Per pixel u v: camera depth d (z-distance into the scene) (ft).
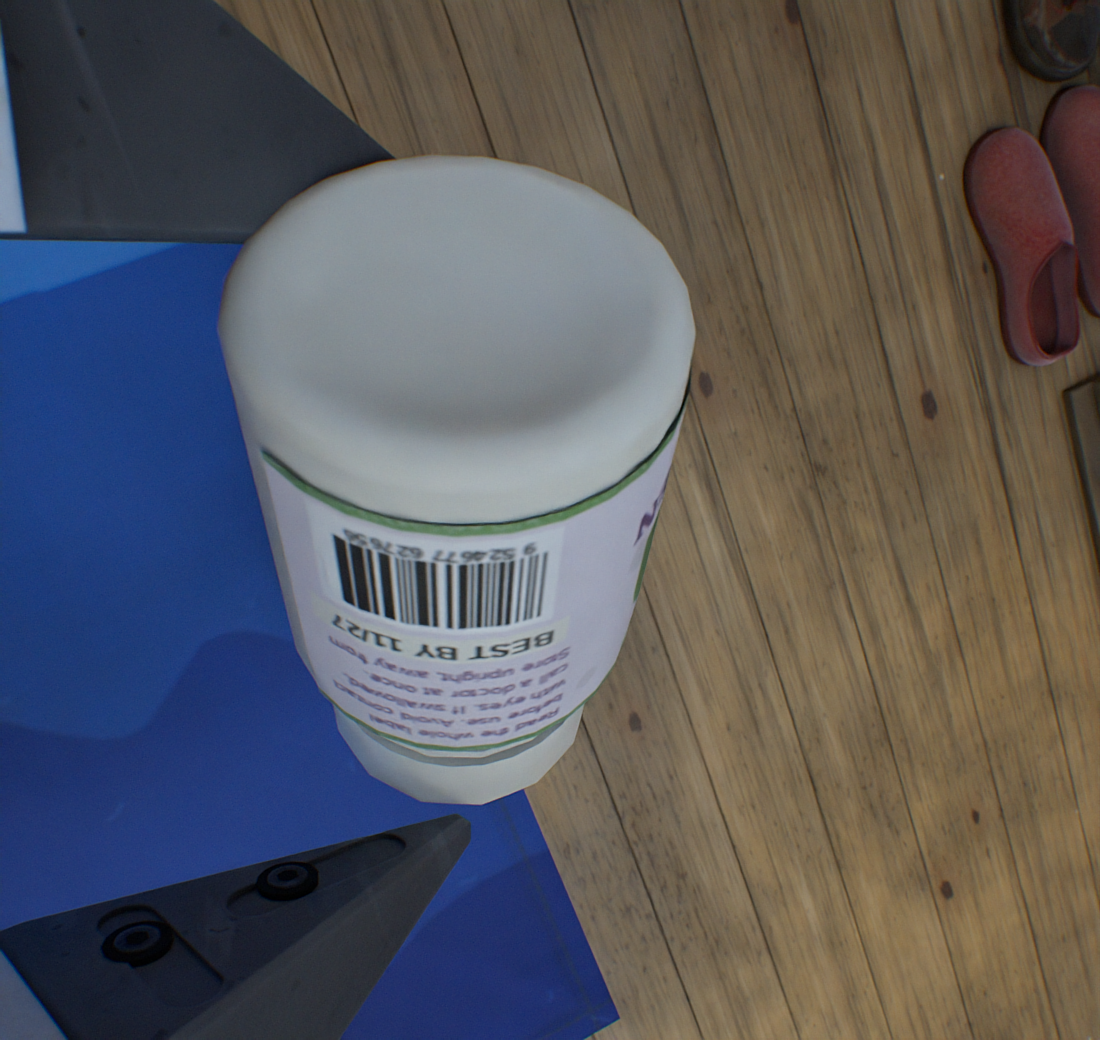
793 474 4.076
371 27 3.313
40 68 0.278
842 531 4.193
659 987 4.300
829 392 4.063
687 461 3.924
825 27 3.794
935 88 3.977
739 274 3.857
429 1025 0.825
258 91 0.339
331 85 3.306
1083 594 4.645
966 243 4.139
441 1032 0.830
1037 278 4.223
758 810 4.301
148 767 0.722
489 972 0.834
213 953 0.416
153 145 0.308
